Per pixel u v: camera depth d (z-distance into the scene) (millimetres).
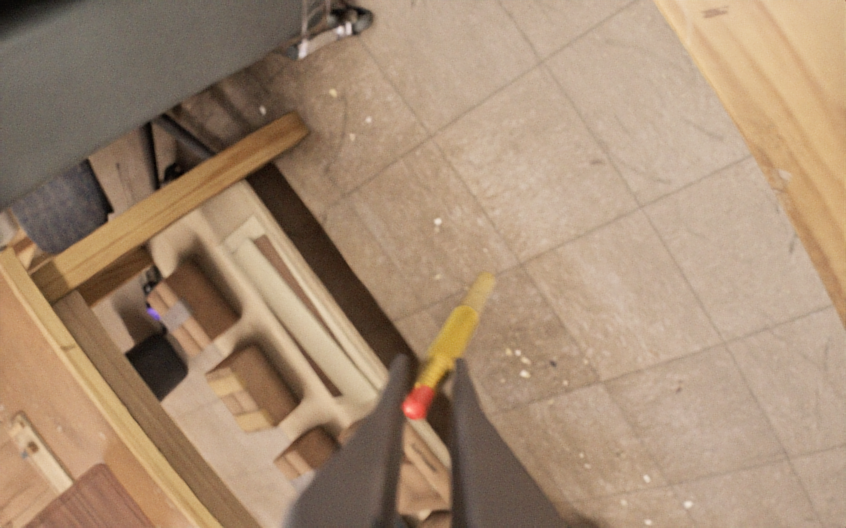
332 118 1645
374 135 1604
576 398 1666
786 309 1266
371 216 1732
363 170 1673
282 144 1639
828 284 375
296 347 1802
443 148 1522
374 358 1687
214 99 1827
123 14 960
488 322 1698
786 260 1222
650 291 1418
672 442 1573
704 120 1188
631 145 1289
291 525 165
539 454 1829
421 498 1849
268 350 1898
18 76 846
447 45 1392
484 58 1364
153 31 1016
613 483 1738
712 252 1301
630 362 1531
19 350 1301
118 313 2736
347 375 1730
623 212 1367
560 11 1233
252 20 1190
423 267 1723
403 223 1688
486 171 1493
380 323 1905
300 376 1877
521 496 175
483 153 1475
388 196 1672
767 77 341
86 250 1297
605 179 1353
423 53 1431
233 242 1737
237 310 1885
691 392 1479
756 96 350
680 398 1503
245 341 1939
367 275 1840
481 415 204
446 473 1728
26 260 2689
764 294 1279
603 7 1186
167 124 1796
